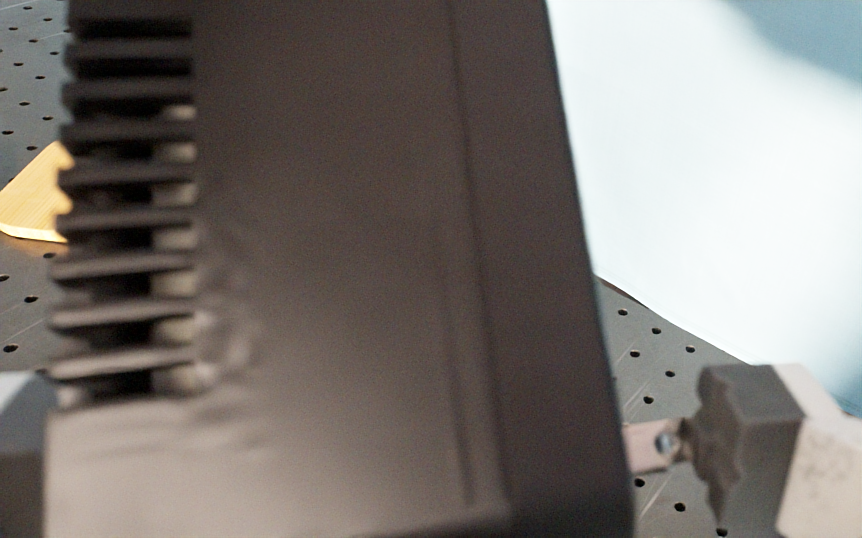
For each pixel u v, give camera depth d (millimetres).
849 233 393
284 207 78
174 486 67
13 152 464
